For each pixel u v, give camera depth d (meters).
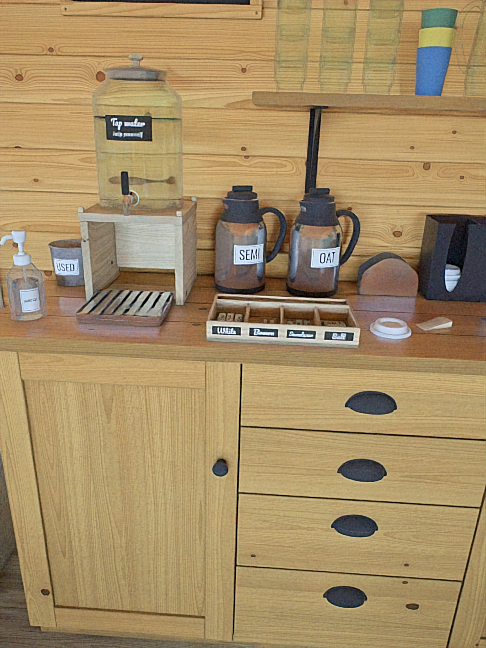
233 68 1.280
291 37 1.248
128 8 1.232
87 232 1.160
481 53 1.237
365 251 1.425
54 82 1.317
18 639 1.396
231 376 1.045
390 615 1.254
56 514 1.212
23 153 1.385
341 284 1.404
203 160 1.364
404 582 1.213
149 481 1.162
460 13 1.210
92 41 1.277
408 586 1.217
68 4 1.236
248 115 1.317
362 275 1.305
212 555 1.219
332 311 1.121
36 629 1.424
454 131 1.302
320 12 1.226
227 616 1.288
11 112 1.349
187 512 1.187
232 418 1.080
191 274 1.313
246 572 1.232
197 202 1.404
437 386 1.026
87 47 1.283
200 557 1.234
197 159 1.364
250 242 1.248
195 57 1.277
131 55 1.113
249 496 1.150
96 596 1.301
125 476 1.161
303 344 1.015
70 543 1.242
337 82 1.278
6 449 1.144
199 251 1.422
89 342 1.009
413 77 1.264
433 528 1.152
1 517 1.586
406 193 1.363
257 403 1.064
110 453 1.141
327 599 1.231
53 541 1.243
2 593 1.527
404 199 1.369
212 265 1.435
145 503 1.185
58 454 1.150
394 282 1.307
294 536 1.184
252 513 1.167
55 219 1.445
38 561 1.259
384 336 1.067
